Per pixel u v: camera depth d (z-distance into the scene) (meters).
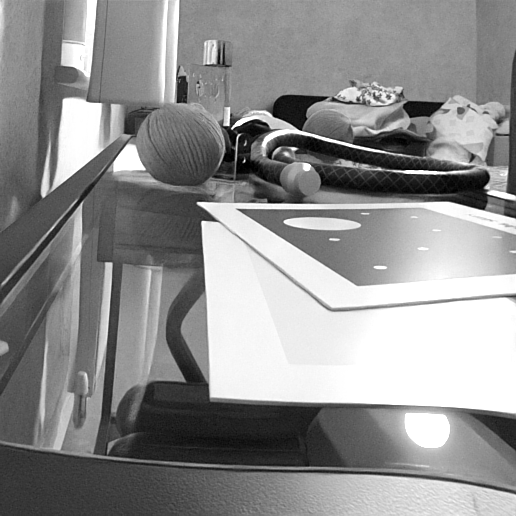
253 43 3.190
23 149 0.690
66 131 1.024
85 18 1.136
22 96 0.672
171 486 0.066
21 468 0.069
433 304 0.136
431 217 0.264
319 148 0.537
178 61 3.246
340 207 0.300
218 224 0.255
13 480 0.066
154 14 0.692
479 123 1.903
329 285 0.157
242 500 0.062
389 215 0.273
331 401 0.088
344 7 3.123
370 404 0.086
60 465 0.070
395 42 3.066
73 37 1.108
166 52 0.792
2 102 0.585
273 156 0.523
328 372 0.101
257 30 3.191
